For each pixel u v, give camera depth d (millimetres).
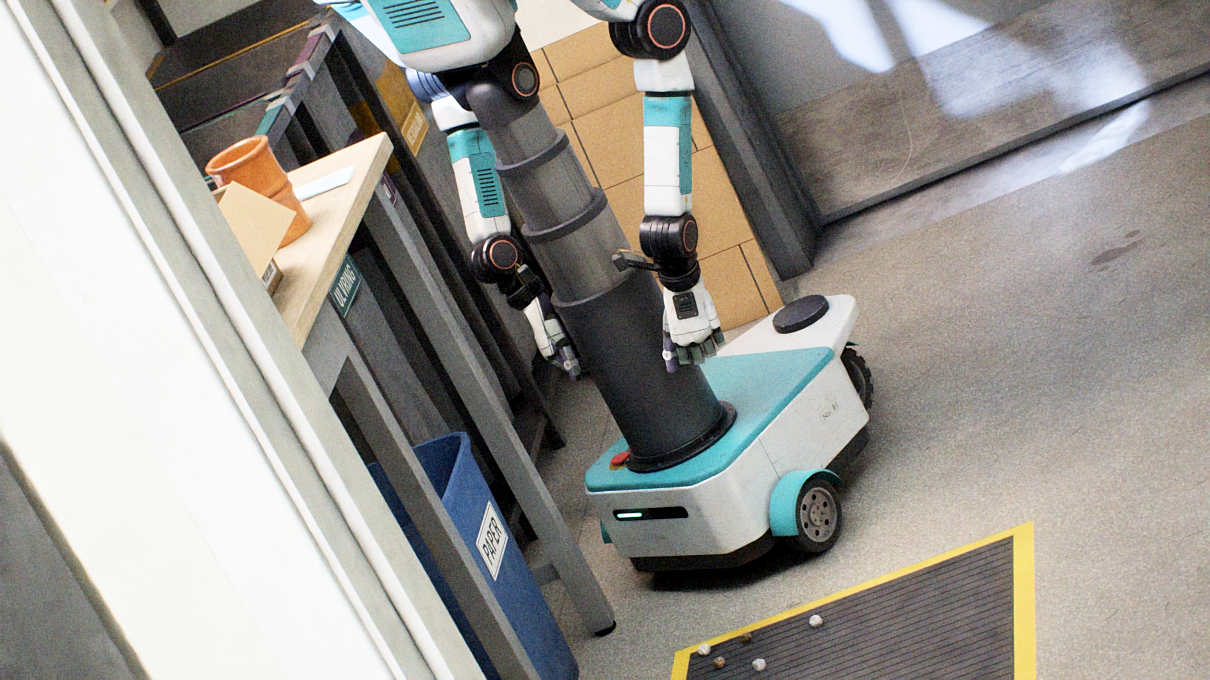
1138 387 5085
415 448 5029
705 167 6029
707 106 6055
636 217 6079
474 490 4925
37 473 2078
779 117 6233
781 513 5030
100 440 2062
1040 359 5346
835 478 5106
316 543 2075
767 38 6167
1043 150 6152
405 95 5974
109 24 2056
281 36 5717
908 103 6192
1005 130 6194
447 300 5764
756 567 5154
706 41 6042
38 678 1986
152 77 5886
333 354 4455
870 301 5905
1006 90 6158
